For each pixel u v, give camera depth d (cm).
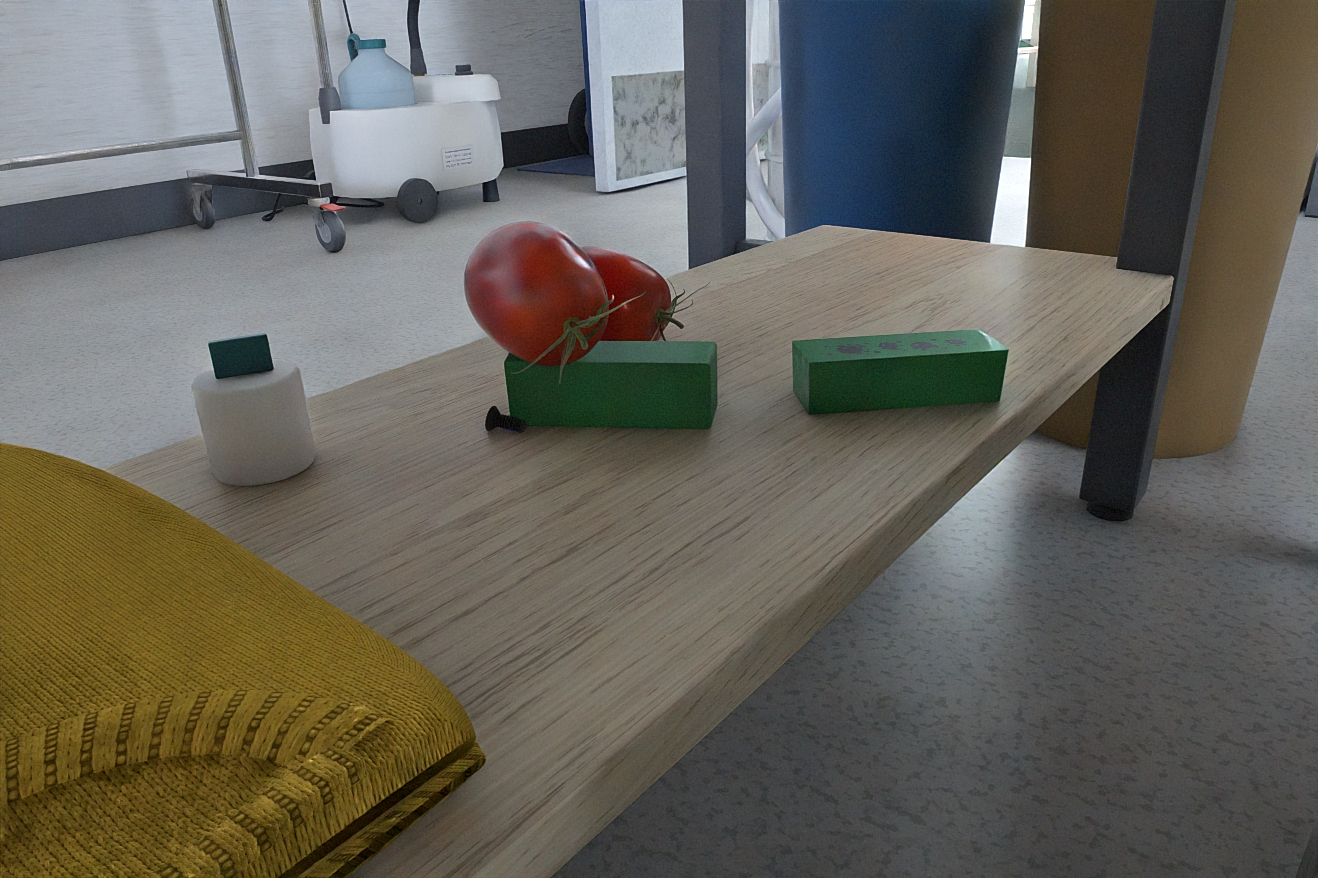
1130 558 65.5
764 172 245.0
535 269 37.0
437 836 20.4
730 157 82.0
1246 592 61.1
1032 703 52.1
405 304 135.7
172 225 202.8
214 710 19.4
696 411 40.3
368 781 18.2
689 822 45.2
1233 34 64.9
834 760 48.6
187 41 196.3
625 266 47.9
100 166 189.0
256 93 210.5
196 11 196.2
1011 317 54.2
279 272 158.3
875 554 32.2
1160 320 63.2
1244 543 66.7
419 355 113.5
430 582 30.0
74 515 28.8
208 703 19.6
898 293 59.7
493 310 37.8
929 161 84.3
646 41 216.2
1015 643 57.1
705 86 79.5
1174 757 47.7
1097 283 60.5
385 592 29.5
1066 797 45.6
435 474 37.4
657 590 29.1
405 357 113.0
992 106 84.6
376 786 18.3
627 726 23.4
